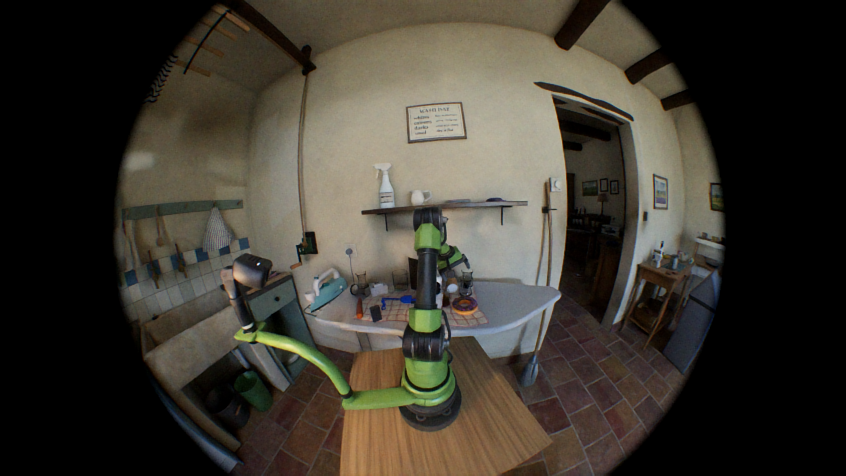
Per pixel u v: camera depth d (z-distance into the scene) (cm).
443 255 56.7
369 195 89.2
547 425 41.1
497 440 18.1
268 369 65.3
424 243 31.6
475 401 30.6
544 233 80.6
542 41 53.2
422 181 84.6
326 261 100.4
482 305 59.7
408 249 91.8
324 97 81.2
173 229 36.2
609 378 45.6
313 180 91.9
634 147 55.9
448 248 56.2
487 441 18.5
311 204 94.9
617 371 45.7
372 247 94.3
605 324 91.1
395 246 92.4
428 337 25.3
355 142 84.8
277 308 85.3
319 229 97.0
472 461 14.3
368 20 54.5
